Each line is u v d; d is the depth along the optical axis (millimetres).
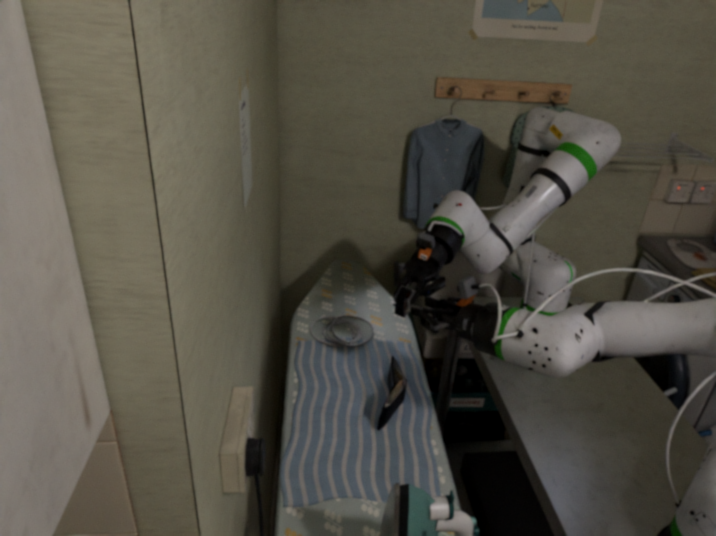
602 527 1113
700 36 1928
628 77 1980
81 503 614
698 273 1972
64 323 446
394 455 1192
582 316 986
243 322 1059
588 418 1389
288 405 1305
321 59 1871
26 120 381
